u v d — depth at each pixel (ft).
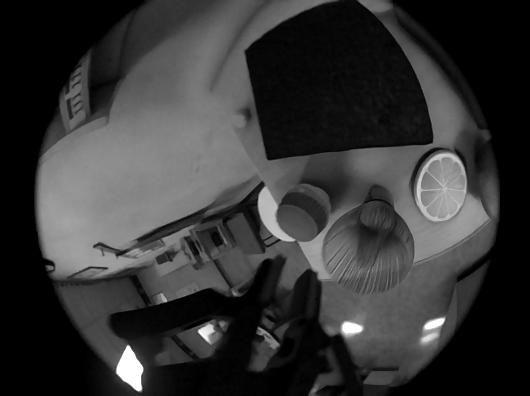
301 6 0.223
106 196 1.036
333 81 0.324
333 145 0.414
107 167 0.799
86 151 0.459
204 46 0.528
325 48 0.274
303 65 0.358
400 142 0.258
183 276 12.095
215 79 0.853
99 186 0.842
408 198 0.337
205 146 1.663
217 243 6.365
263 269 0.266
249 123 0.763
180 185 2.136
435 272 1.527
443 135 0.170
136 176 1.251
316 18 0.206
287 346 0.168
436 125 0.180
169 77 0.612
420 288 1.863
